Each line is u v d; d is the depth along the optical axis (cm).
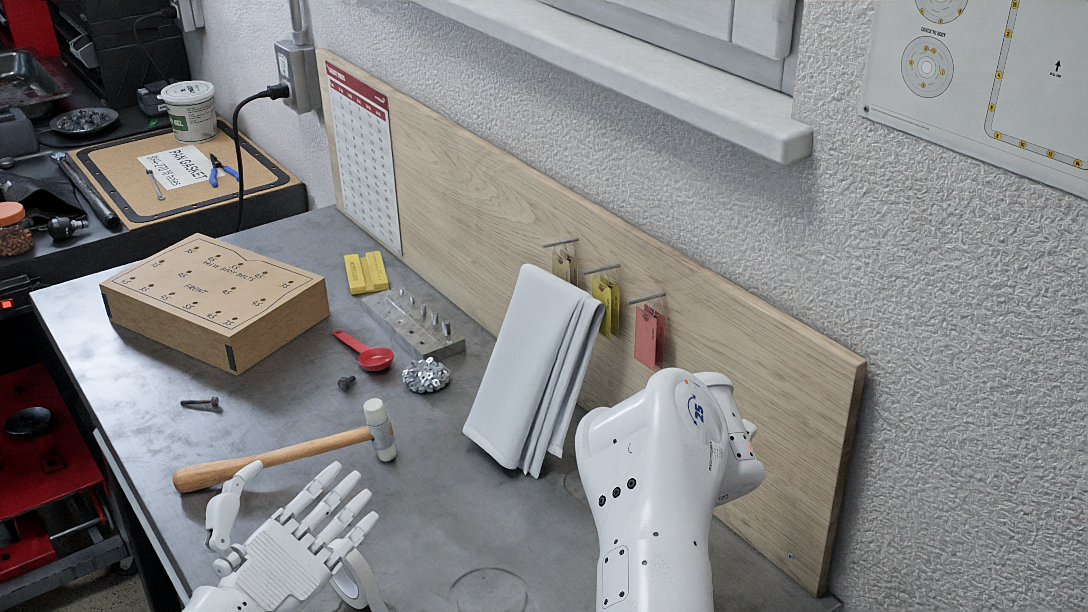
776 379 102.3
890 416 94.2
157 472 126.9
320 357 147.9
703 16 100.3
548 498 122.0
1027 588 87.4
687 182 107.5
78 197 200.6
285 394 140.4
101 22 231.4
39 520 249.1
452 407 137.4
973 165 78.8
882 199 87.0
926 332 87.7
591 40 113.1
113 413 137.3
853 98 86.2
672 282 111.5
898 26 80.1
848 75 85.9
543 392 124.0
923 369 89.2
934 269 84.9
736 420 83.0
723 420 79.0
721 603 107.9
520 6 125.1
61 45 269.7
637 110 110.6
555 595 109.1
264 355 147.7
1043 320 78.0
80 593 229.0
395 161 161.1
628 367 124.2
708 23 100.1
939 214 82.8
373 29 157.7
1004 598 89.9
